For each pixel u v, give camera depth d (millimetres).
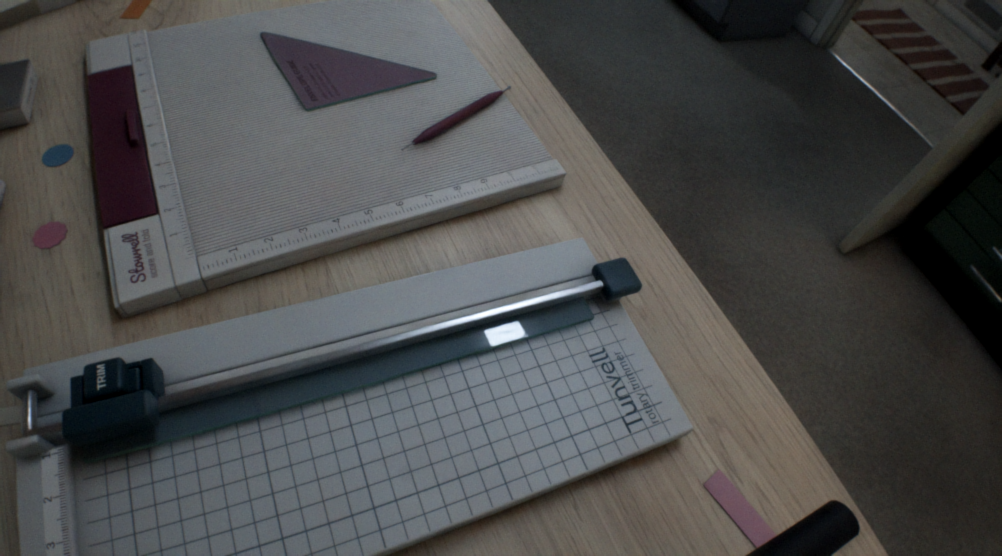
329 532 287
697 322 433
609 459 337
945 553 1163
